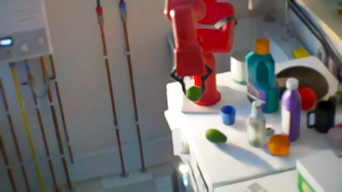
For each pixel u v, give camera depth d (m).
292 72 2.687
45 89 3.327
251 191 2.208
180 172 2.633
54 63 3.417
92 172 3.833
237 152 2.392
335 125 2.479
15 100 3.474
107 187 3.775
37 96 3.326
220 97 2.658
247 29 3.523
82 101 3.581
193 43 2.194
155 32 3.468
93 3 3.293
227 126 2.530
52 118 3.591
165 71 3.610
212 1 2.518
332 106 2.436
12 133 3.482
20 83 3.428
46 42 2.984
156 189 3.730
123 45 3.462
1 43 2.928
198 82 2.595
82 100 3.578
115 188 3.763
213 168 2.327
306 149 2.373
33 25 2.930
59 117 3.599
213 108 2.615
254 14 3.556
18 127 3.568
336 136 2.346
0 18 2.871
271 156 2.357
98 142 3.751
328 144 2.386
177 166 2.674
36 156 3.636
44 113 3.562
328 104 2.447
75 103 3.577
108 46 3.443
